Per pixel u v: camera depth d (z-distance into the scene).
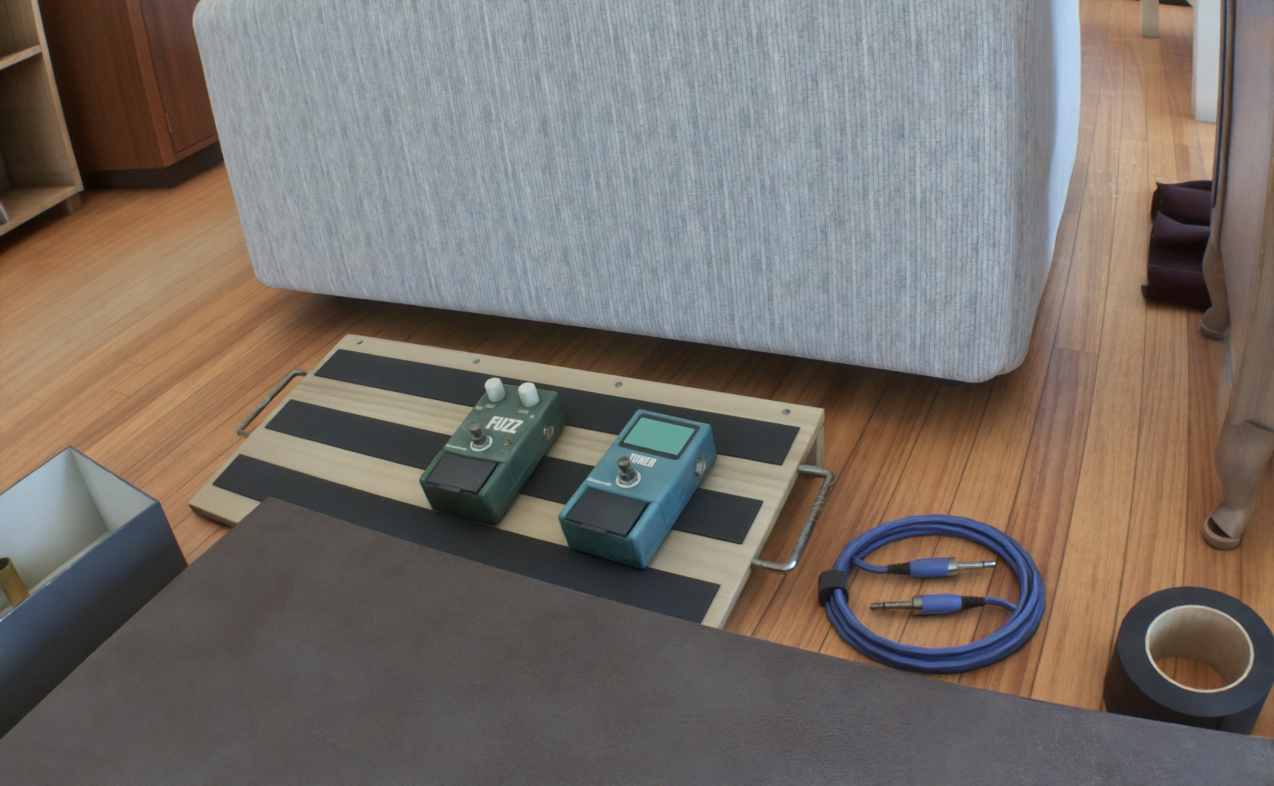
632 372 1.030
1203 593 0.581
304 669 0.531
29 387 1.211
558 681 0.507
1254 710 0.498
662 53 0.796
